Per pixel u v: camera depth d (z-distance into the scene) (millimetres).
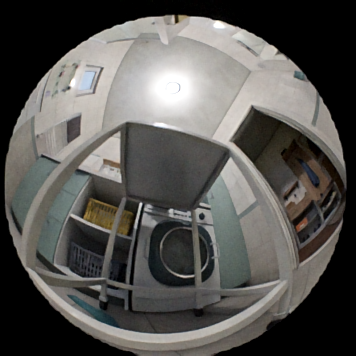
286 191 1433
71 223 479
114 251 862
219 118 1967
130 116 1946
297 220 1019
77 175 643
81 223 519
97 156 1629
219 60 901
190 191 637
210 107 1810
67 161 122
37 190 317
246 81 1120
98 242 836
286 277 62
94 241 818
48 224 293
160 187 616
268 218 189
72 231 486
